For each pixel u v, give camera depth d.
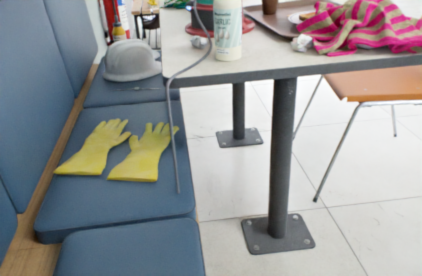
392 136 1.946
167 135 1.129
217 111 2.307
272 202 1.283
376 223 1.412
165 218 0.853
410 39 0.815
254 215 1.479
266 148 1.905
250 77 0.807
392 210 1.468
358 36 0.845
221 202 1.554
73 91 1.364
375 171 1.692
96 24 2.328
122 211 0.860
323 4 1.017
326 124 2.093
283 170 1.203
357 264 1.252
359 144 1.895
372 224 1.408
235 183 1.662
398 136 1.943
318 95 2.433
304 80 2.671
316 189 1.600
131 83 1.552
